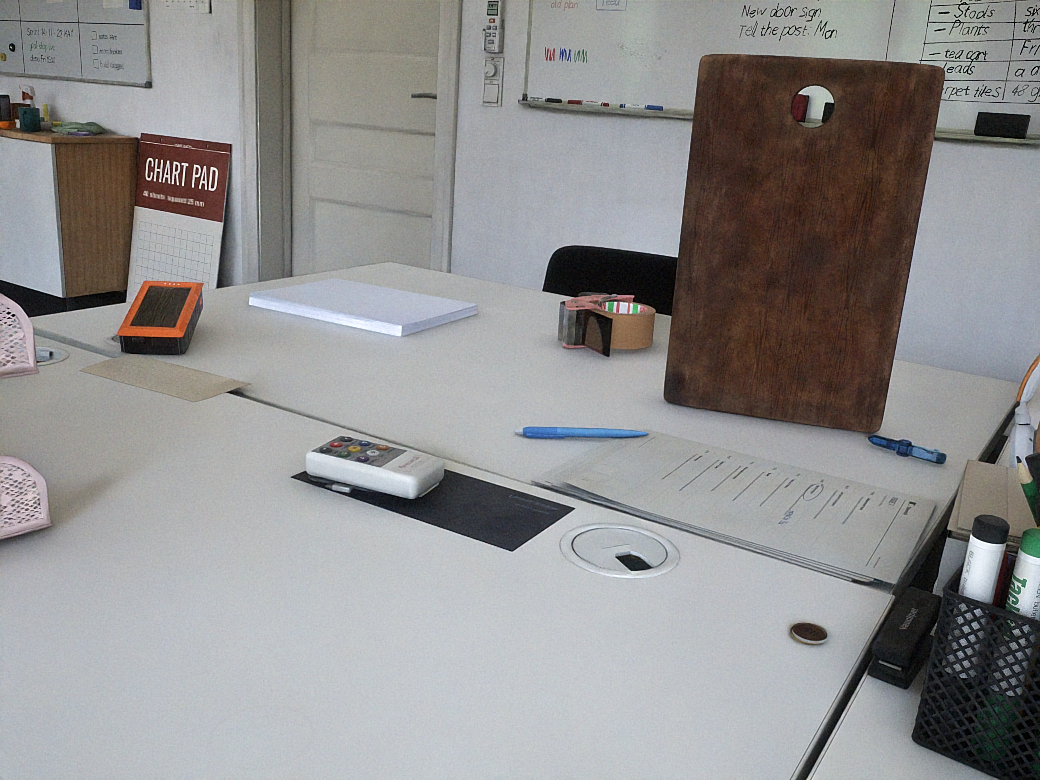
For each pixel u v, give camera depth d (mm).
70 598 647
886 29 2423
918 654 605
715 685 599
